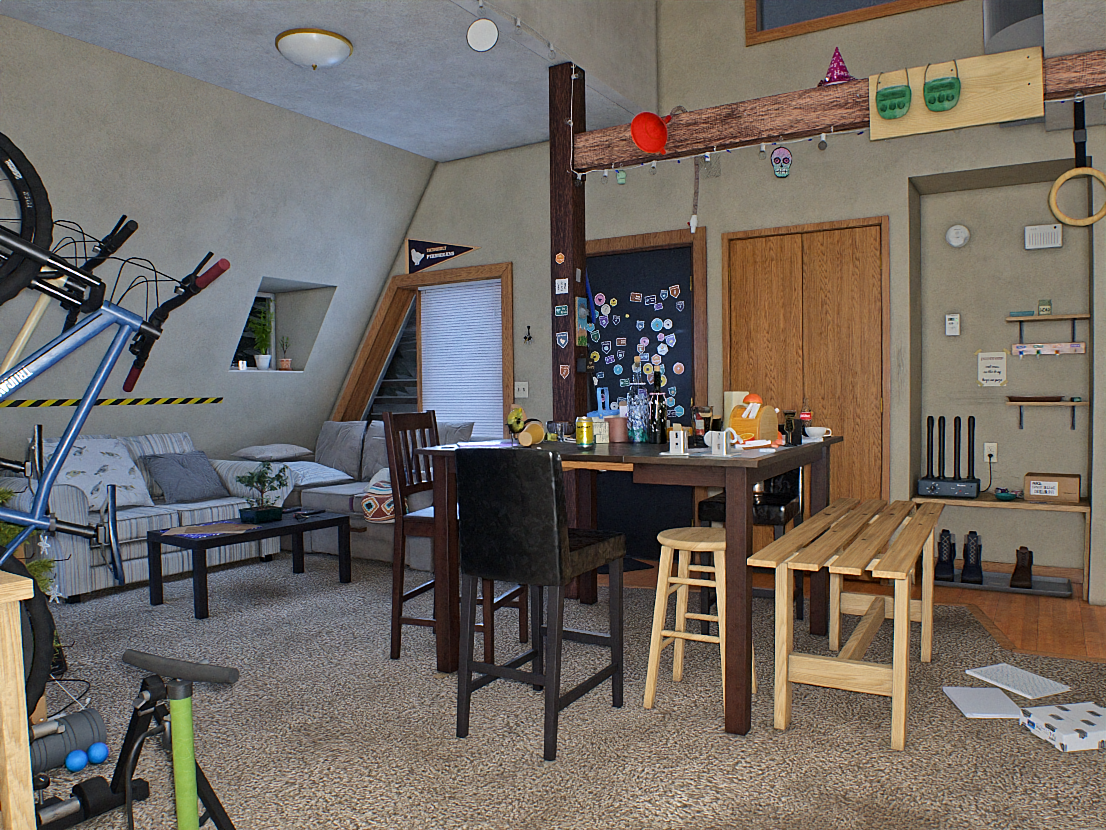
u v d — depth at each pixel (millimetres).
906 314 4428
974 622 3764
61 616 4020
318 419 6801
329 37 3802
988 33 3059
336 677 3173
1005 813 2045
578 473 4343
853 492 4618
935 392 4817
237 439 6209
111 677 3147
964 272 4704
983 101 3210
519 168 5762
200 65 4165
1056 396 4309
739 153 4900
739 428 3113
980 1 4150
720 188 4974
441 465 3166
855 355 4585
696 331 5081
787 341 4791
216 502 5146
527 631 3612
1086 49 2994
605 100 4836
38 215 2103
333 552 5461
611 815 2109
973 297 4684
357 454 6134
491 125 5276
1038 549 4545
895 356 4468
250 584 4735
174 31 3748
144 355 2377
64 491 4222
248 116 4764
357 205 5810
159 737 2592
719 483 2610
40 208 2108
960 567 4764
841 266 4606
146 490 4968
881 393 4524
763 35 4773
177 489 5085
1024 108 3131
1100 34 2856
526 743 2561
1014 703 2745
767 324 4852
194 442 5889
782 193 4770
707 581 2770
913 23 4336
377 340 6561
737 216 4924
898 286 4445
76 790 2048
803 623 3829
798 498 3736
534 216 5709
